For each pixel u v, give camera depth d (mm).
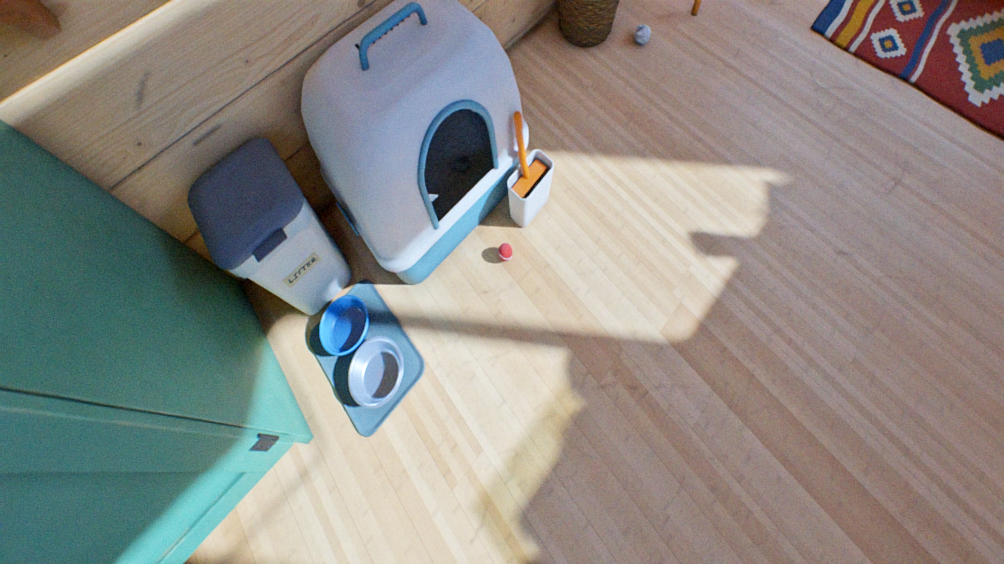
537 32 1288
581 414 801
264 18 680
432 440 794
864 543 693
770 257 924
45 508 394
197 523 615
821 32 1220
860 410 781
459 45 687
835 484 731
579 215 994
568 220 989
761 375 817
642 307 888
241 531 743
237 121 742
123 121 609
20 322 361
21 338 353
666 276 916
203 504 609
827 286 889
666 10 1305
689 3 1314
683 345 849
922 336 835
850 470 740
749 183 1011
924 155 1023
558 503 739
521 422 800
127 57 571
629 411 799
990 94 1093
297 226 702
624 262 935
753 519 715
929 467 736
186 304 655
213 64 660
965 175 993
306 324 907
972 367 805
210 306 731
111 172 634
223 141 743
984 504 708
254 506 759
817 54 1191
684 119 1108
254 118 763
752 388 807
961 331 835
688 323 868
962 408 774
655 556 699
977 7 1241
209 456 541
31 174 496
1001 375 796
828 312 864
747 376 817
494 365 849
